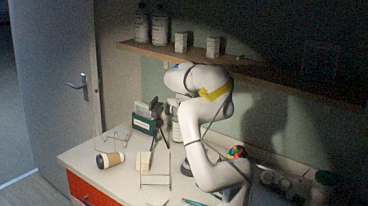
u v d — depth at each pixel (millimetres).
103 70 1923
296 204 1167
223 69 974
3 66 5098
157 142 1546
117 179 1278
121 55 1788
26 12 1954
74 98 1856
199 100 957
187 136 918
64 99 1937
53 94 2013
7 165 2690
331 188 1138
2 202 2263
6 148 2931
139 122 1617
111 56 1841
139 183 1262
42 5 1804
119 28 1734
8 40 6674
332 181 1135
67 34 1716
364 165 1066
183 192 1223
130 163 1382
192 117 923
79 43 1666
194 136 905
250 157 1452
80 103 1829
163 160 1412
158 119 1445
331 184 1129
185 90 1073
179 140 1533
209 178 874
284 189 1097
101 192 1295
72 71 1787
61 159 1382
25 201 2300
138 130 1642
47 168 2449
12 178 2534
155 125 1456
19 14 2026
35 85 2150
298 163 1316
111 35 1789
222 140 1520
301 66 1114
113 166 1356
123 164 1373
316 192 1164
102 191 1247
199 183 891
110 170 1330
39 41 1941
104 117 2059
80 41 1655
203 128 1568
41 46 1942
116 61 1828
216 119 976
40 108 2201
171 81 1112
